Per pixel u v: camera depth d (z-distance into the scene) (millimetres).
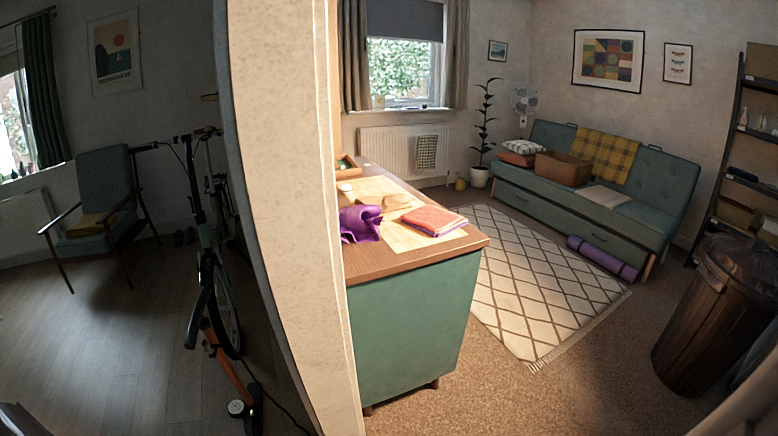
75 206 1523
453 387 1072
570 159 2292
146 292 1532
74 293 1384
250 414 915
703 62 1333
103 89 1566
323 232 408
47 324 1054
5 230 1301
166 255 1954
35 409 568
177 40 1722
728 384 675
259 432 849
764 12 689
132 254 1934
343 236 720
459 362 1191
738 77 940
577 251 1932
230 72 281
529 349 1211
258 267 392
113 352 1048
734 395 96
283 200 365
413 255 669
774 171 964
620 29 1977
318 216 395
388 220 835
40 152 1321
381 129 2656
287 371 1142
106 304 1362
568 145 2475
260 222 363
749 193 1202
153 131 1924
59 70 1284
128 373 964
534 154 2496
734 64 1075
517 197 2556
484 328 1372
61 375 797
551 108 3101
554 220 2237
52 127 1338
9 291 1183
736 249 617
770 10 644
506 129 3456
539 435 816
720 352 604
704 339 678
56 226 1647
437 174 3127
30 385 655
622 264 1609
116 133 1769
